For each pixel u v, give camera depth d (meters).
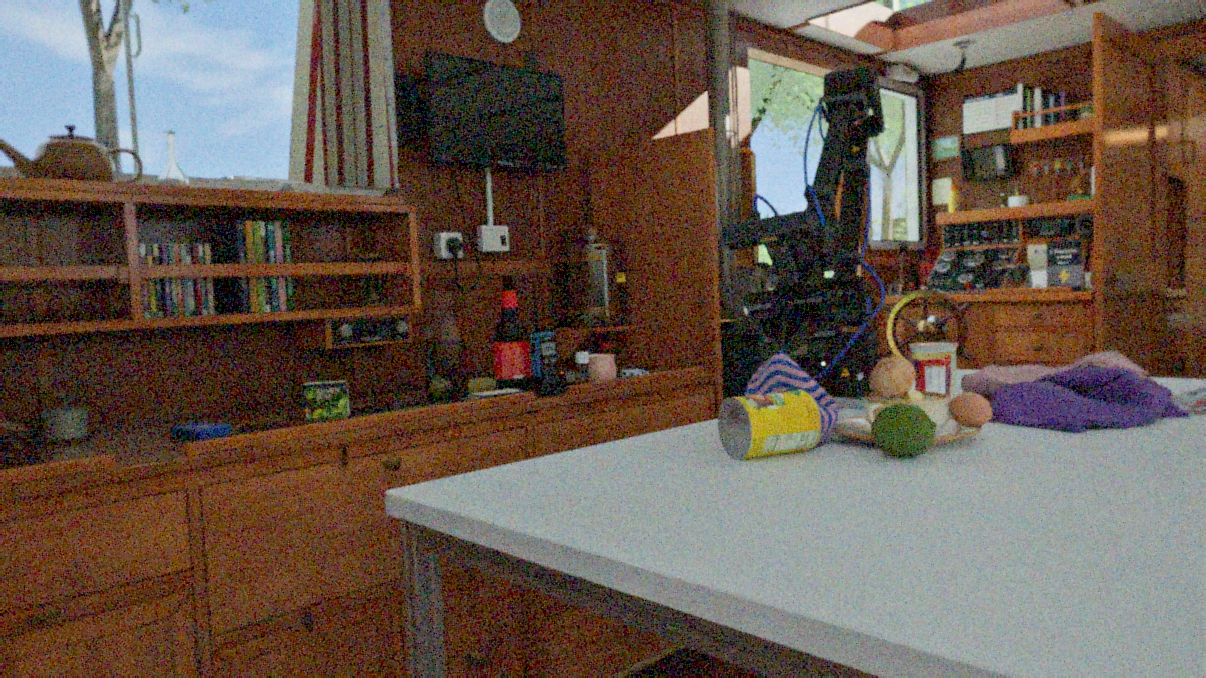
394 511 0.917
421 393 2.079
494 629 1.788
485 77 2.199
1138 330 3.321
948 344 1.242
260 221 1.746
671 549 0.682
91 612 1.259
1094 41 2.906
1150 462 0.913
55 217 1.612
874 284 3.837
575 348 2.453
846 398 1.382
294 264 1.771
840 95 1.440
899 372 1.081
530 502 0.853
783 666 0.568
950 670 0.471
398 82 2.114
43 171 1.494
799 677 0.557
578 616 1.952
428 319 2.194
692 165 2.291
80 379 1.645
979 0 3.362
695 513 0.786
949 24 3.453
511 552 0.765
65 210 1.624
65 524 1.233
